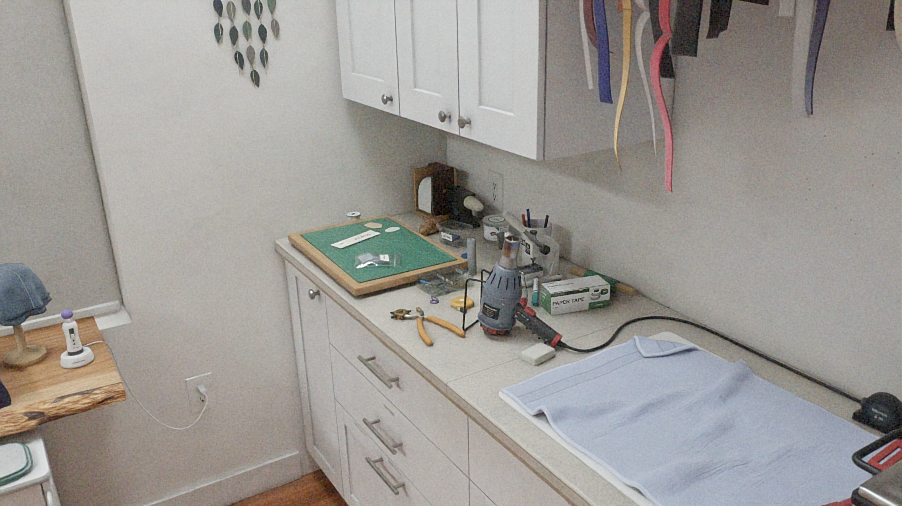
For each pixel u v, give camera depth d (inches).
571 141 64.83
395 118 100.56
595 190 81.62
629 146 75.89
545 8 59.47
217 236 92.65
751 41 61.63
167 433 96.93
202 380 97.06
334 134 96.69
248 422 102.63
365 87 88.28
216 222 92.06
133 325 90.51
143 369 92.76
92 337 86.76
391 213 104.61
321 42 92.22
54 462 90.45
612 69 64.83
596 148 66.57
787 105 60.11
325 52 92.86
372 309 76.80
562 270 85.00
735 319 69.13
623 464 52.04
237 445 102.80
